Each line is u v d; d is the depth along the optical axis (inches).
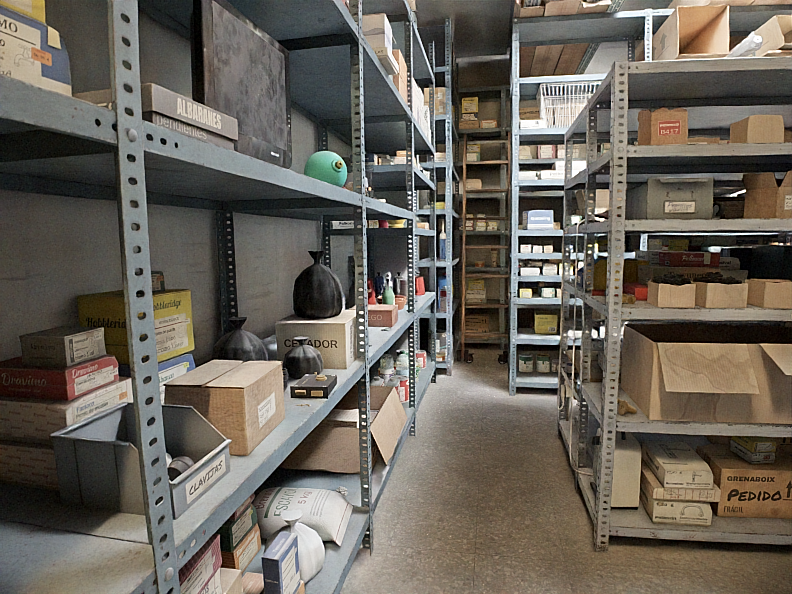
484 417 113.40
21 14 16.34
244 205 62.16
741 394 58.25
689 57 103.80
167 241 53.28
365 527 60.74
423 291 132.44
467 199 192.95
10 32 16.02
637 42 174.68
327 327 56.26
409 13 90.67
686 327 71.43
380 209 67.82
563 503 75.29
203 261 60.26
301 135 91.36
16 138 22.01
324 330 56.36
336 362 56.62
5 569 21.16
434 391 133.70
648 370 61.60
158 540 21.90
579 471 77.24
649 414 60.66
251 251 72.64
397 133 112.69
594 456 72.29
